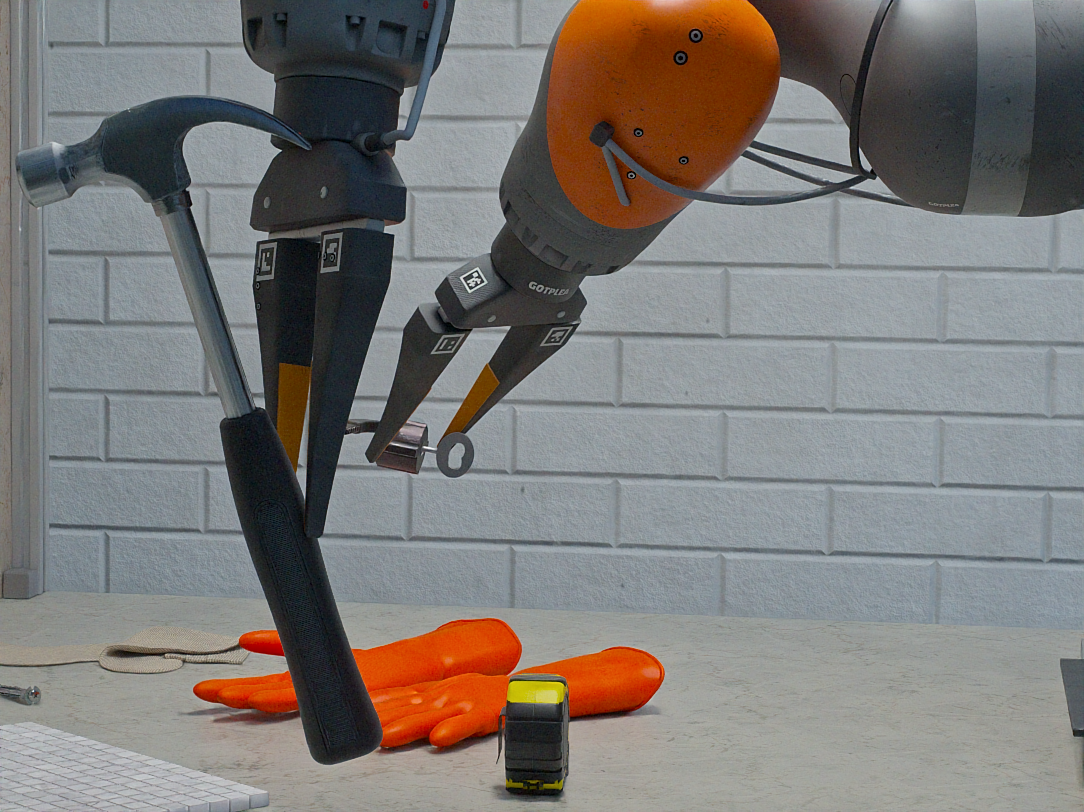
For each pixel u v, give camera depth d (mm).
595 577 2910
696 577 2893
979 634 2592
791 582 2877
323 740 1306
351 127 1289
